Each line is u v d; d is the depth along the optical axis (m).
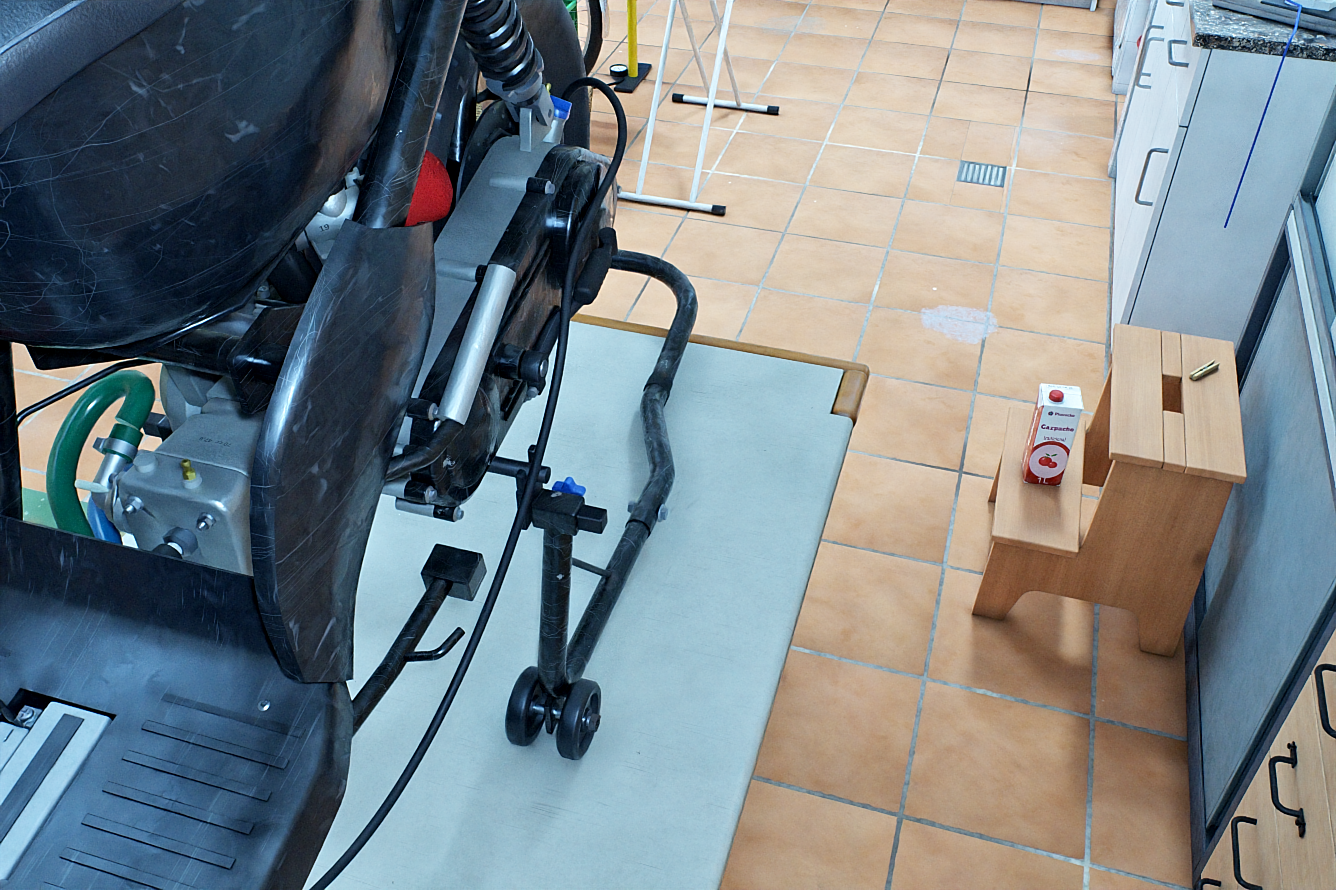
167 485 0.852
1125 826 2.002
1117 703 2.196
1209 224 2.603
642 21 4.751
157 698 0.787
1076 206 3.610
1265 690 1.753
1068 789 2.057
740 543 1.446
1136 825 2.004
